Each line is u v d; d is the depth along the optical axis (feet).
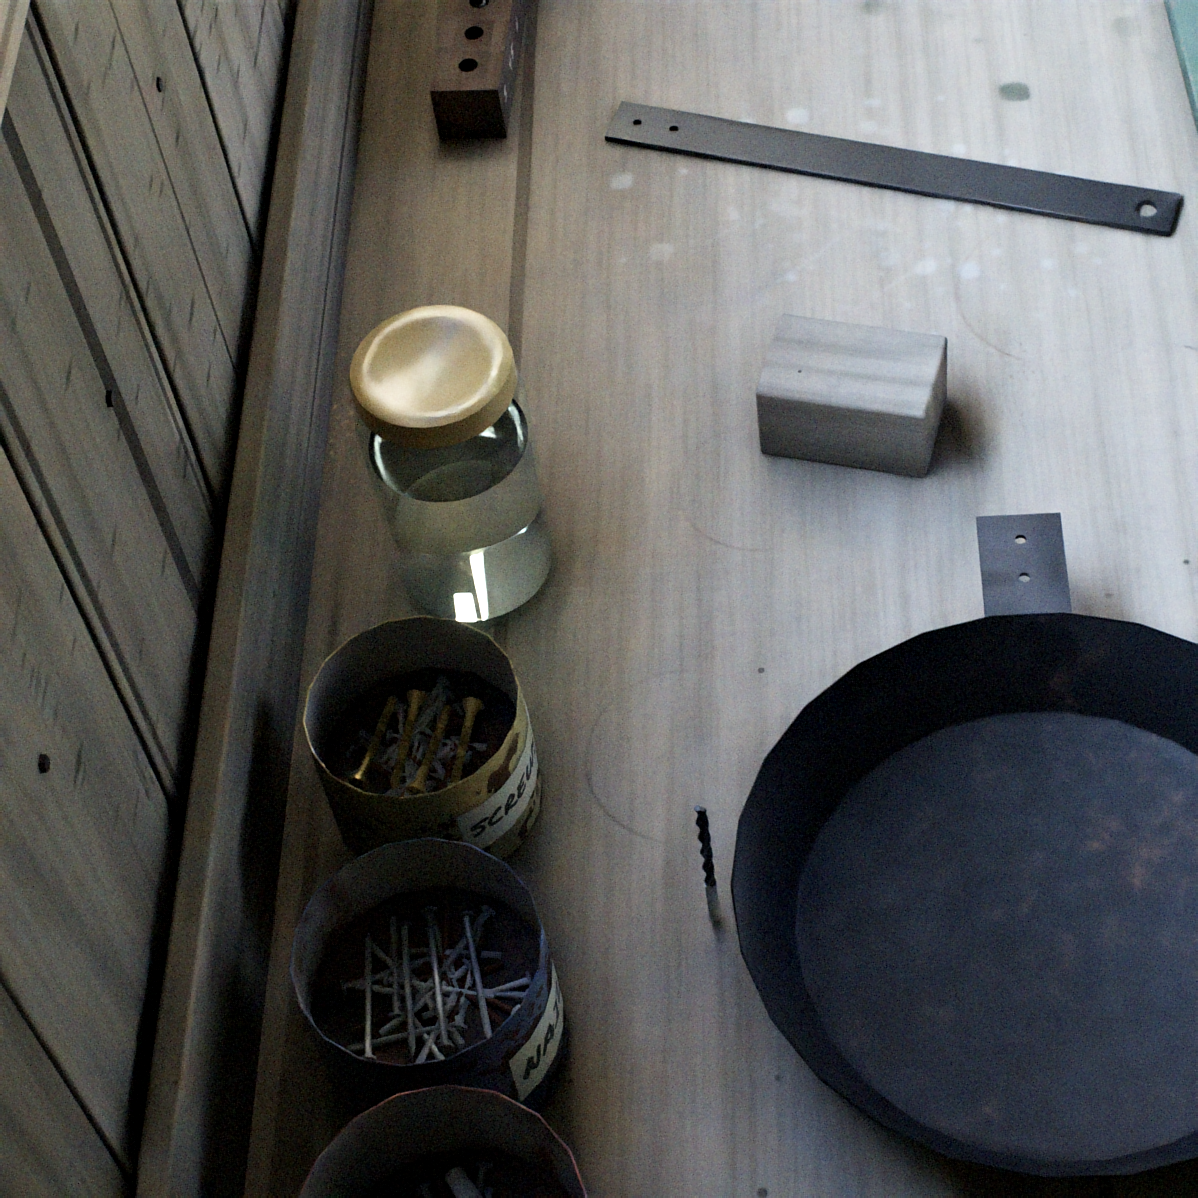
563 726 3.149
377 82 3.914
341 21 3.728
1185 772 3.005
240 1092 2.813
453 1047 2.718
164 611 2.805
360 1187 2.645
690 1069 2.848
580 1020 2.900
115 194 2.679
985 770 3.037
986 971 2.875
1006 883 2.941
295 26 3.563
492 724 3.033
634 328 3.544
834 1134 2.782
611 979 2.928
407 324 3.030
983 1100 2.781
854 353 3.299
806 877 2.966
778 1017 2.743
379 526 3.376
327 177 3.565
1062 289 3.501
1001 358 3.437
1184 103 3.695
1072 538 3.241
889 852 2.983
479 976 2.767
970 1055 2.815
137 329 2.749
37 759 2.339
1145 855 2.944
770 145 3.718
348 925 2.845
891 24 3.867
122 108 2.722
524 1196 2.639
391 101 3.884
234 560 2.987
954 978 2.874
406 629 3.026
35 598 2.355
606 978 2.929
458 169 3.777
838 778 3.014
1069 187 3.601
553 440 3.435
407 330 3.027
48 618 2.391
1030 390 3.397
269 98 3.450
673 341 3.521
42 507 2.388
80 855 2.456
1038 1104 2.771
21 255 2.362
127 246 2.717
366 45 3.928
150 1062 2.664
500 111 3.763
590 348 3.530
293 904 3.035
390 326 3.031
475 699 3.020
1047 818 2.988
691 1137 2.798
